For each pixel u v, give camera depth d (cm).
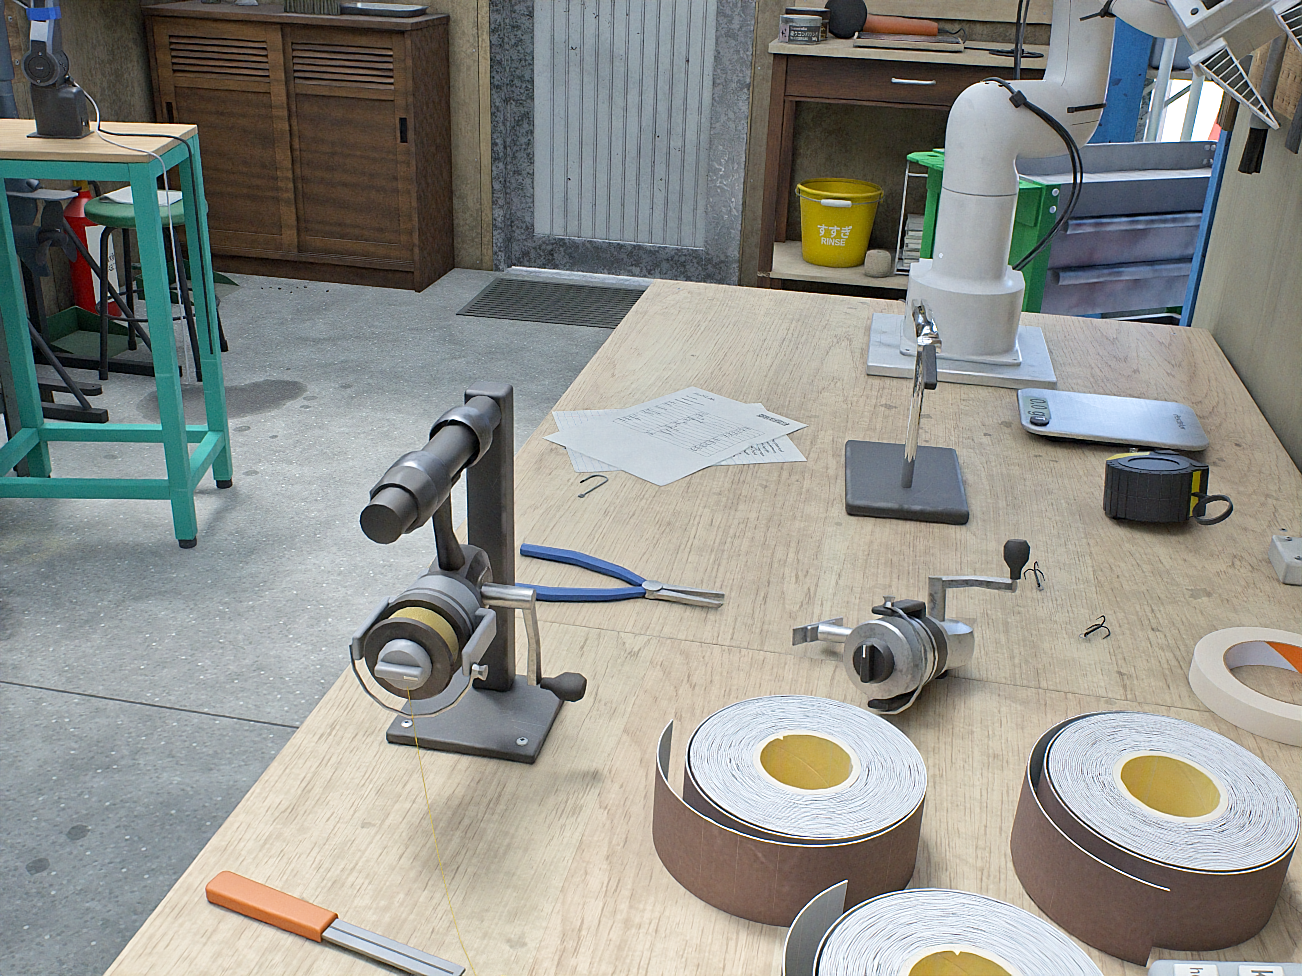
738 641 87.4
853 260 396.9
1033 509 108.8
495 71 426.0
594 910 63.5
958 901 57.9
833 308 161.7
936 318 139.5
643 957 60.8
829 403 130.4
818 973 55.9
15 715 202.4
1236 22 101.0
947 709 80.8
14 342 265.7
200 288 263.1
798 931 57.1
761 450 118.1
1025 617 91.9
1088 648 88.3
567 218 447.8
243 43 405.4
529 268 457.5
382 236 424.0
